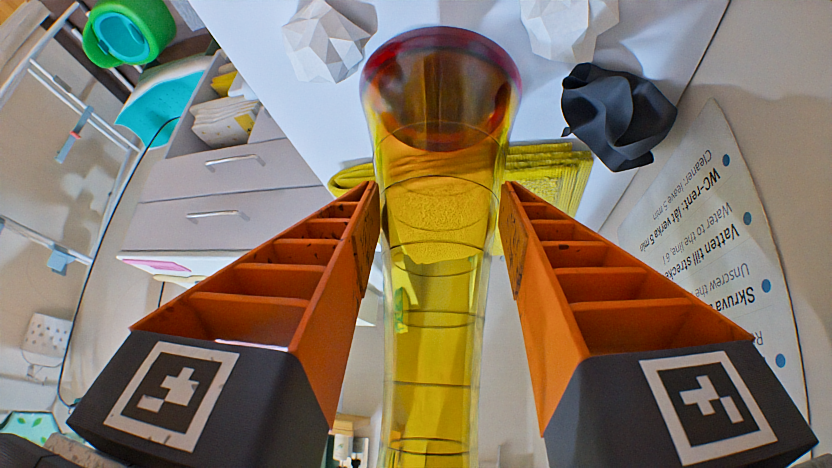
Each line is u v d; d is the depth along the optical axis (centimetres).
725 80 11.0
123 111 96.4
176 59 111.0
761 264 9.6
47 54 83.3
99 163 112.8
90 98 105.2
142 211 67.0
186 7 90.1
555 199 20.9
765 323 9.2
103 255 108.9
